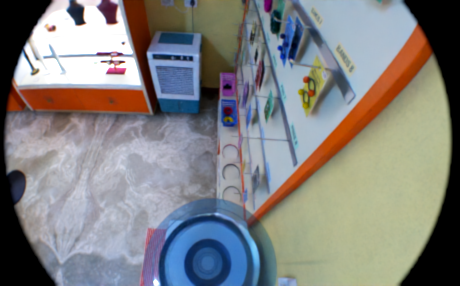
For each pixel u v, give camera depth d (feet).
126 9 3.998
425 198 0.645
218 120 7.010
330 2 1.244
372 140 0.964
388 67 0.775
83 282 4.097
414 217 0.685
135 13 4.529
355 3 0.995
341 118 1.159
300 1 1.716
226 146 4.974
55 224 4.723
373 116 0.931
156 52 5.056
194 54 5.162
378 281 0.805
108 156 6.051
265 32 2.925
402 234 0.731
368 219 0.949
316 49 1.458
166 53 5.085
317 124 1.432
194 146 6.610
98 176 5.654
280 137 2.169
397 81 0.736
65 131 6.347
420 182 0.679
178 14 5.401
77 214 4.976
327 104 1.311
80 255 4.435
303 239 1.624
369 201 0.956
